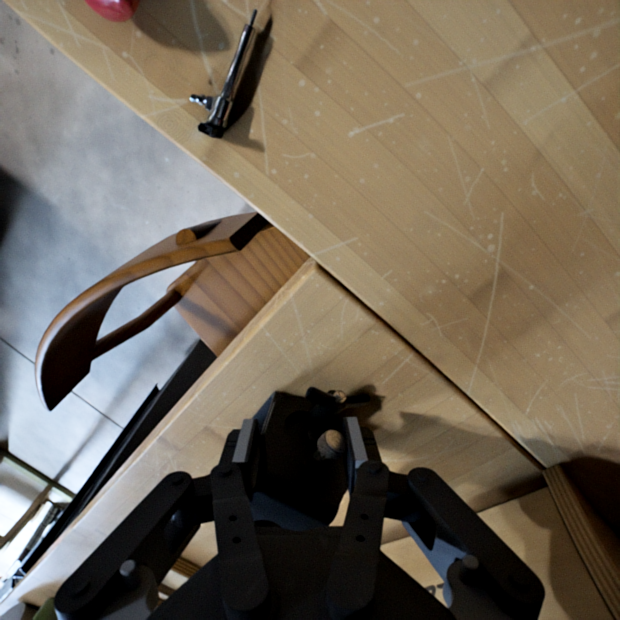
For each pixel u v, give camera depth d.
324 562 0.098
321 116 0.136
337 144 0.140
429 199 0.145
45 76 0.990
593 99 0.116
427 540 0.123
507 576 0.088
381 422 0.212
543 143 0.126
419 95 0.126
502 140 0.128
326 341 0.189
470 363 0.182
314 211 0.156
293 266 0.706
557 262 0.148
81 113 1.032
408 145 0.136
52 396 0.489
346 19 0.116
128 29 0.128
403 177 0.143
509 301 0.161
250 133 0.143
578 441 0.197
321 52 0.123
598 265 0.145
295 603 0.085
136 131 1.040
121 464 0.850
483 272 0.157
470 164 0.135
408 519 0.131
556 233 0.142
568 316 0.160
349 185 0.148
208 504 0.131
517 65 0.115
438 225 0.150
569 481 0.202
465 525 0.106
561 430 0.195
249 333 0.197
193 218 1.165
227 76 0.127
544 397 0.185
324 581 0.091
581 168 0.128
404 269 0.163
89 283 1.370
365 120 0.134
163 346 1.469
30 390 1.816
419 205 0.147
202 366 1.258
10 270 1.407
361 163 0.143
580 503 0.186
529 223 0.142
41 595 0.572
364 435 0.167
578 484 0.216
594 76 0.113
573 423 0.191
